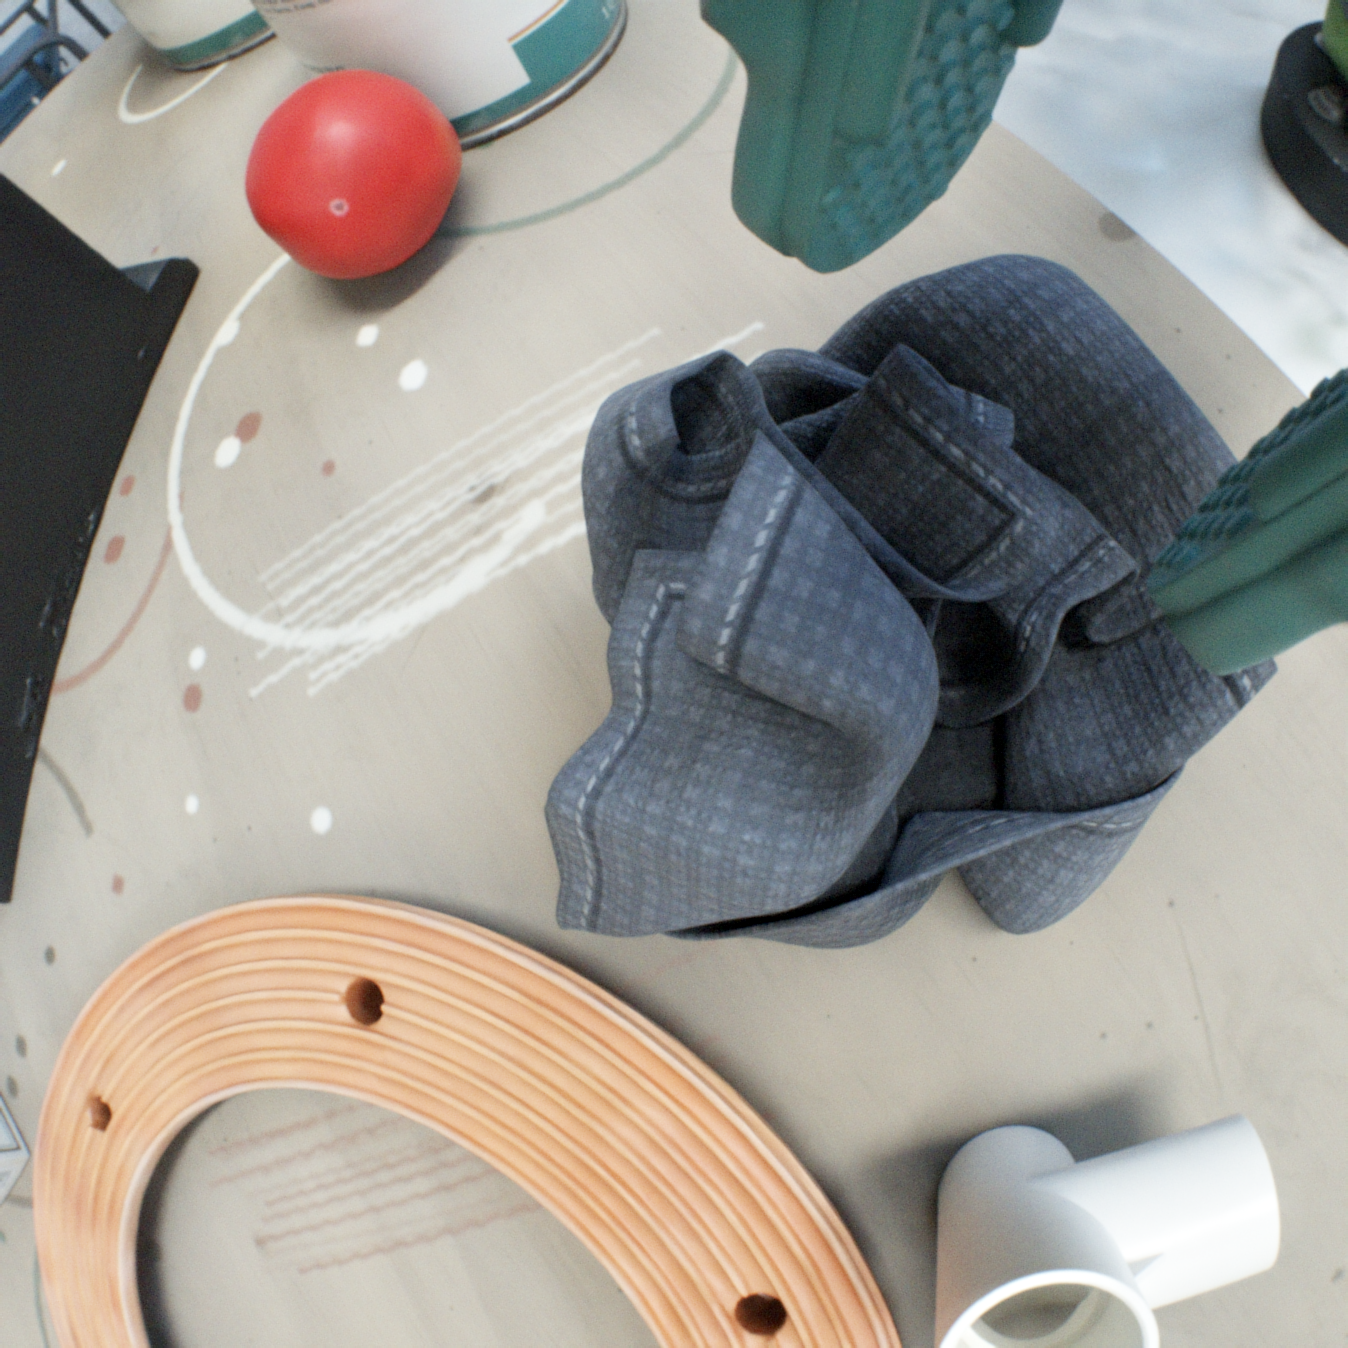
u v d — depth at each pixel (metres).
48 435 0.237
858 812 0.135
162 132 0.327
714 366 0.172
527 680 0.213
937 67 0.061
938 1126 0.170
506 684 0.214
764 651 0.129
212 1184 0.206
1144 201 0.375
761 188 0.071
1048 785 0.151
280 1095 0.206
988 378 0.163
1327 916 0.158
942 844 0.141
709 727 0.148
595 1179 0.165
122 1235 0.186
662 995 0.190
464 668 0.218
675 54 0.251
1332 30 0.276
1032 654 0.147
